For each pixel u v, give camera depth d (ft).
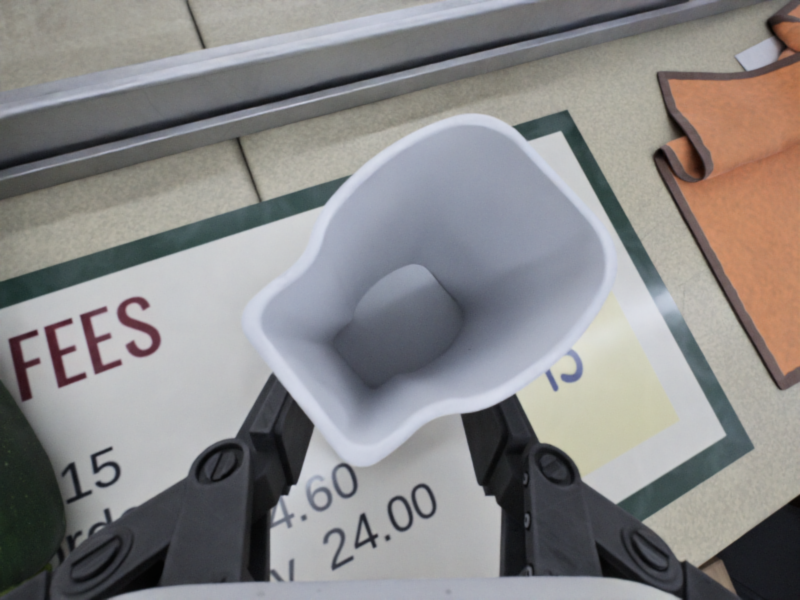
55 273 0.463
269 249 0.509
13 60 0.523
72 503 0.410
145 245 0.487
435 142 0.182
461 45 0.578
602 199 0.608
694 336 0.574
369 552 0.440
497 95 0.630
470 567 0.451
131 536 0.169
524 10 0.560
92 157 0.470
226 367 0.466
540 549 0.167
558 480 0.208
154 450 0.433
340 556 0.434
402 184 0.210
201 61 0.441
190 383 0.455
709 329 0.581
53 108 0.410
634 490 0.502
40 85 0.406
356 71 0.541
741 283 0.604
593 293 0.167
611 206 0.607
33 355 0.438
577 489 0.200
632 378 0.541
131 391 0.444
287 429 0.234
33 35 0.536
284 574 0.422
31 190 0.480
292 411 0.244
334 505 0.446
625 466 0.508
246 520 0.171
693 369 0.558
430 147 0.184
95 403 0.436
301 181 0.542
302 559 0.428
